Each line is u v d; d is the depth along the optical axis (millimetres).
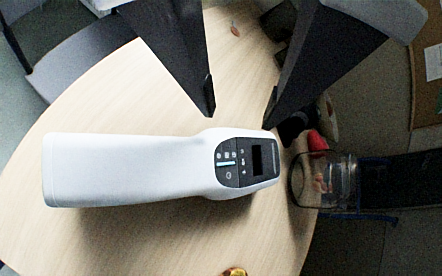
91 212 96
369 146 598
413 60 199
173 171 91
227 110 212
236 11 296
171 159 91
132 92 136
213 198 122
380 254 671
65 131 92
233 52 248
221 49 229
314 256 1208
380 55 296
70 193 54
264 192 238
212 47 216
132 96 135
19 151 62
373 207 942
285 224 272
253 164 145
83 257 79
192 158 100
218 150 116
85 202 59
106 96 119
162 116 153
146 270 111
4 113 307
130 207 119
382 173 651
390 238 684
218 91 208
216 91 205
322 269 1032
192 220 154
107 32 349
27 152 67
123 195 71
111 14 354
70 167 56
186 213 152
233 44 253
